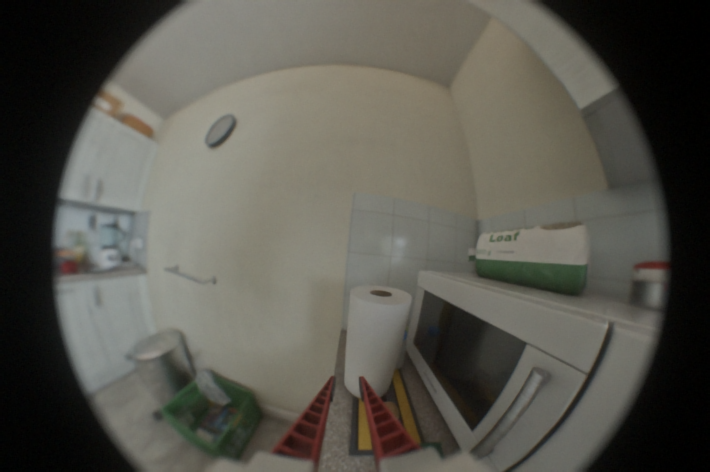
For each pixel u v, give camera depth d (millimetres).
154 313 373
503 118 235
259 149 419
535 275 120
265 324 448
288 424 430
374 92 439
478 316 136
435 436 96
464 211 483
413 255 466
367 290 241
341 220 455
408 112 454
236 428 232
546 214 182
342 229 456
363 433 112
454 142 473
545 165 157
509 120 217
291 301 452
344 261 460
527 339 63
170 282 393
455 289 197
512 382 60
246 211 429
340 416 142
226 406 368
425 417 134
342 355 320
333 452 81
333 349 467
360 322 187
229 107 379
